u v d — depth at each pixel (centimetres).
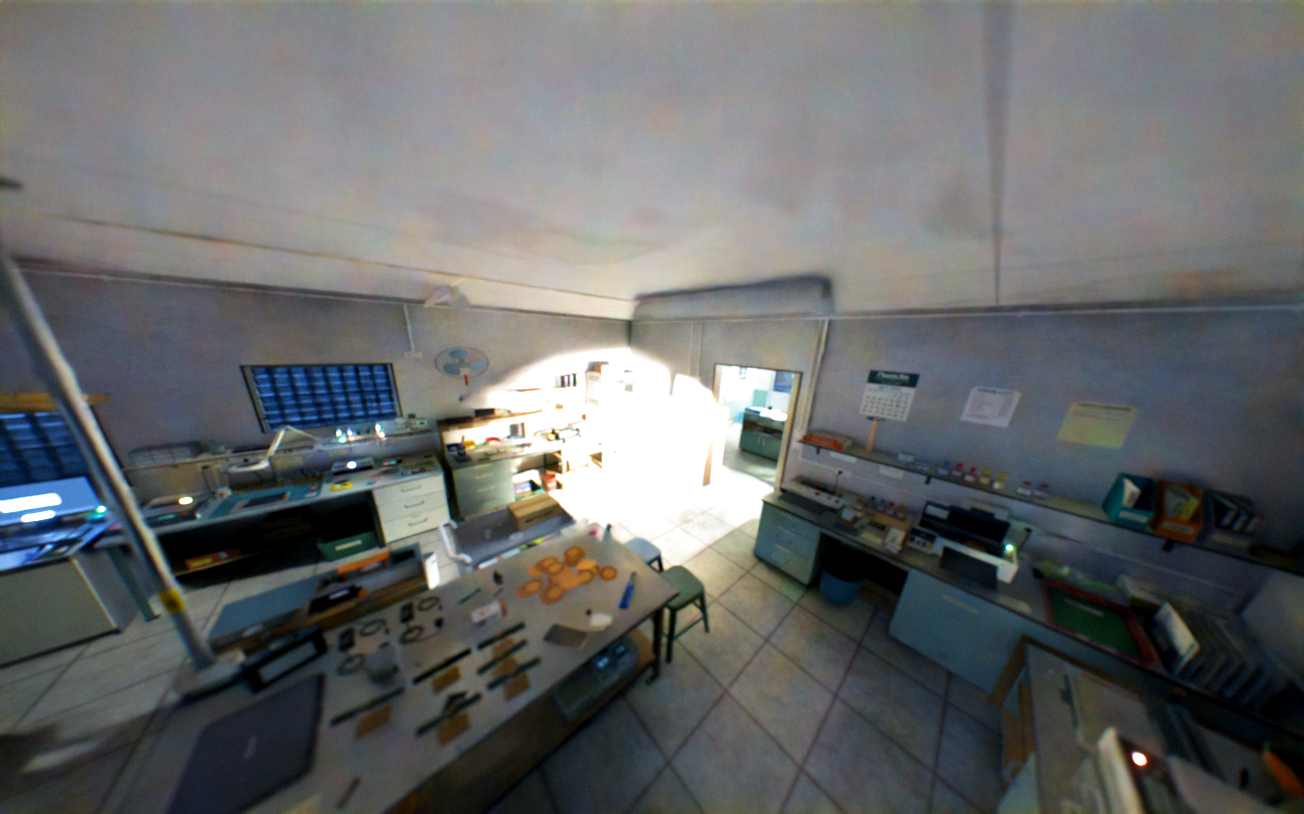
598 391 386.6
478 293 213.9
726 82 32.8
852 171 48.3
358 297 247.4
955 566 165.2
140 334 188.9
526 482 349.5
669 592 147.2
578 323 379.6
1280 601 125.0
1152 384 145.1
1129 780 78.0
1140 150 40.7
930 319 199.3
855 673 167.9
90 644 166.7
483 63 31.7
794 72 31.2
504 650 108.7
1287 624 120.1
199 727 91.2
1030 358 171.2
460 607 134.6
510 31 28.2
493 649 116.4
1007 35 26.8
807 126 38.8
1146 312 143.4
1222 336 131.4
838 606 211.0
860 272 111.7
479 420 315.2
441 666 102.9
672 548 263.2
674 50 29.4
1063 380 164.0
